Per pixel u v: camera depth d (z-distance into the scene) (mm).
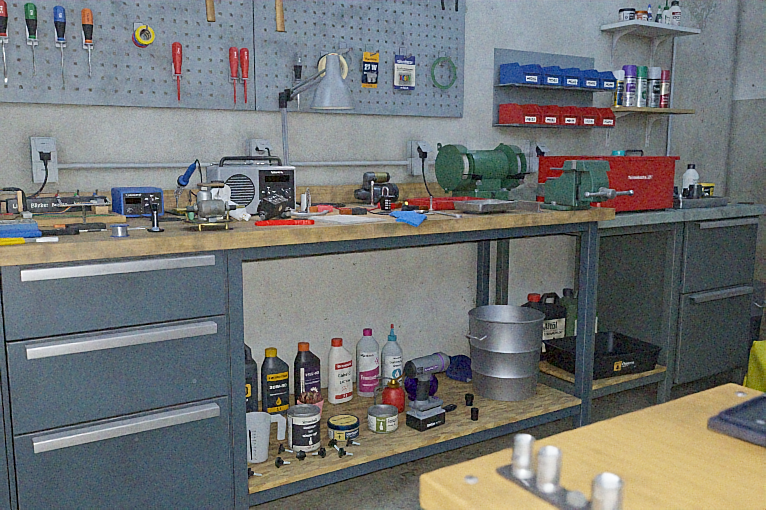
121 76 2188
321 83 2136
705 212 2894
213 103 2353
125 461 1691
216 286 1758
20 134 2072
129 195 2068
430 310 2975
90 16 2092
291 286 2611
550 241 3305
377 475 2404
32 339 1551
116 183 2234
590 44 3281
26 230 1669
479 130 2993
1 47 2006
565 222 2348
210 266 1743
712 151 3892
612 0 3322
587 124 3116
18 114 2063
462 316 3074
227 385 1808
